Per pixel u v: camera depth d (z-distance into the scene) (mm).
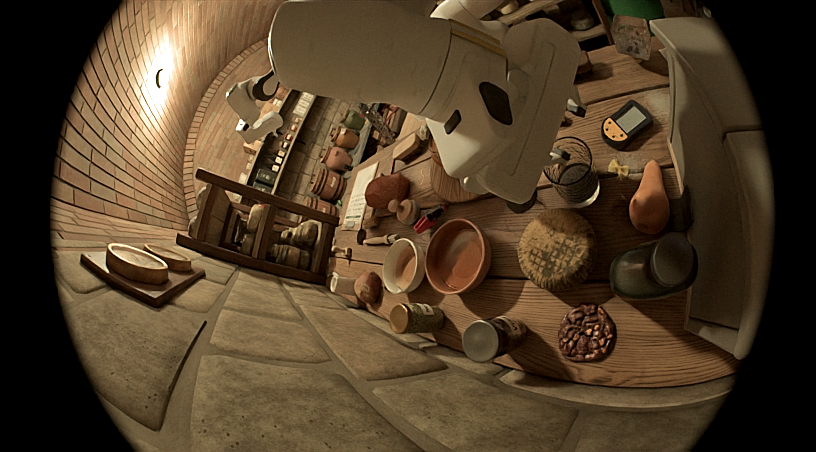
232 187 866
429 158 695
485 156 136
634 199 200
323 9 93
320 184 2505
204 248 749
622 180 254
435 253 492
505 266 394
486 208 469
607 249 255
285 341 277
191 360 117
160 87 706
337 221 1224
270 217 988
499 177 205
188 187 1723
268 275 906
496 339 256
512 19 954
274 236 2437
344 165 2787
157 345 91
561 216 280
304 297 671
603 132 275
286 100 2466
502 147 126
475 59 121
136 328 81
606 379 181
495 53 127
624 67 245
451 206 555
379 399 195
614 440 65
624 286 131
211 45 1255
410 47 117
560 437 107
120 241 226
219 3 830
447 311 464
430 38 116
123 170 444
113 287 90
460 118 138
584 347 224
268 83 609
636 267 123
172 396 56
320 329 392
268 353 219
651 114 207
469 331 292
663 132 188
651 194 173
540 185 381
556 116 181
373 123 2357
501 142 121
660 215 161
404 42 114
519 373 292
